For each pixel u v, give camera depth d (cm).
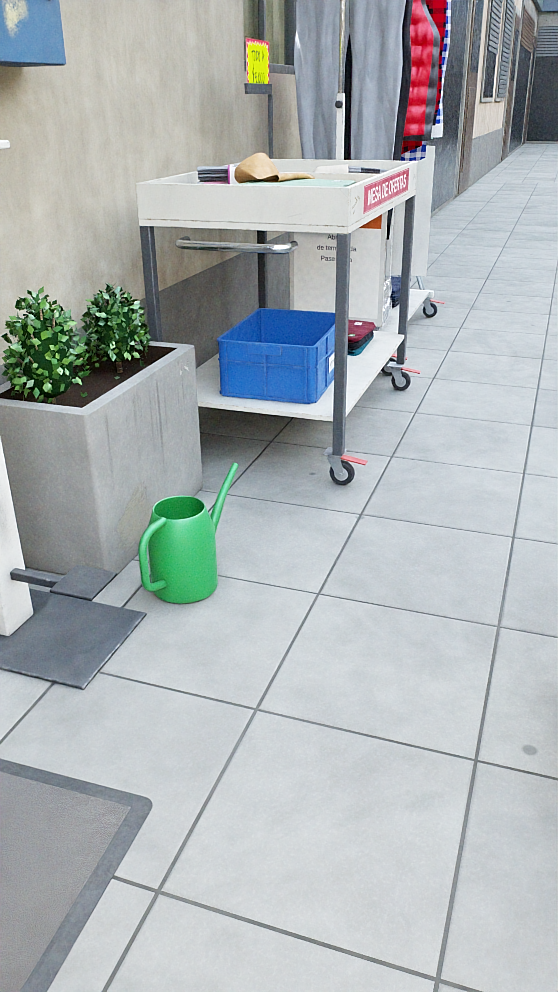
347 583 181.9
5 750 136.2
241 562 190.6
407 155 335.1
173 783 129.3
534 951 102.7
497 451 247.8
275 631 165.9
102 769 132.1
